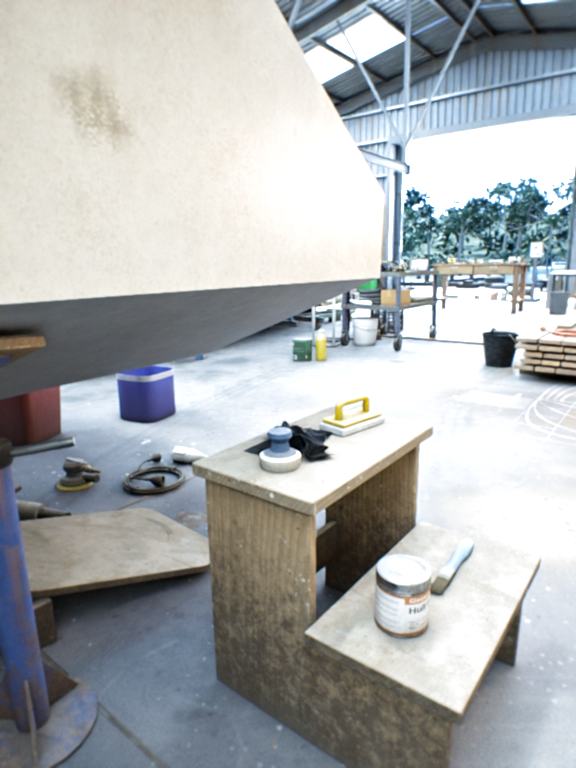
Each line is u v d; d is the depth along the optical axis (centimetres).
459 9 1065.3
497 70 1180.2
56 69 63.0
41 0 59.7
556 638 112.5
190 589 133.1
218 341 177.0
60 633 117.1
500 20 1098.9
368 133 1410.5
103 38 67.4
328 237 124.7
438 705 67.9
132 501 184.1
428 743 72.6
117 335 108.3
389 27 1093.9
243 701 98.0
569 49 1084.4
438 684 70.6
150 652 111.1
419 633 80.0
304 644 85.0
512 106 1175.6
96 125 69.2
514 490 187.2
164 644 113.4
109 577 121.9
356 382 363.6
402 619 78.9
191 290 90.2
